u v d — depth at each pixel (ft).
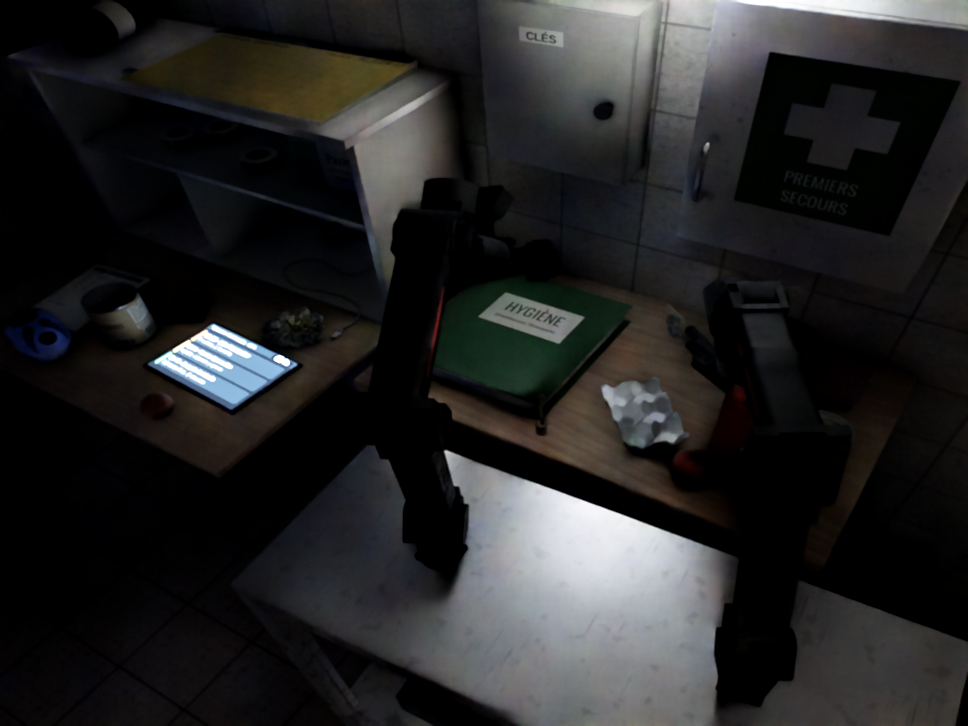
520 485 4.022
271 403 4.736
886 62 2.857
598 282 5.149
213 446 4.504
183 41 5.060
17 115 7.538
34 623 6.503
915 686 3.186
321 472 7.537
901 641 3.326
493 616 3.497
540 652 3.364
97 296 5.018
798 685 3.210
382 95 4.331
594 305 4.739
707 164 3.552
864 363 4.484
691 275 4.706
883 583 5.774
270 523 7.129
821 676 3.233
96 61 4.881
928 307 4.049
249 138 5.514
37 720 5.909
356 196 4.878
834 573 5.991
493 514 3.898
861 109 3.025
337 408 8.152
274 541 3.841
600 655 3.342
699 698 3.191
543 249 3.191
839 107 3.062
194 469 7.638
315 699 5.928
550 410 4.330
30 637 6.412
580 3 3.603
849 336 4.445
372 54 4.588
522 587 3.595
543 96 3.981
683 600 3.511
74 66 4.839
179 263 5.855
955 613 5.867
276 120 4.166
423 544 3.557
